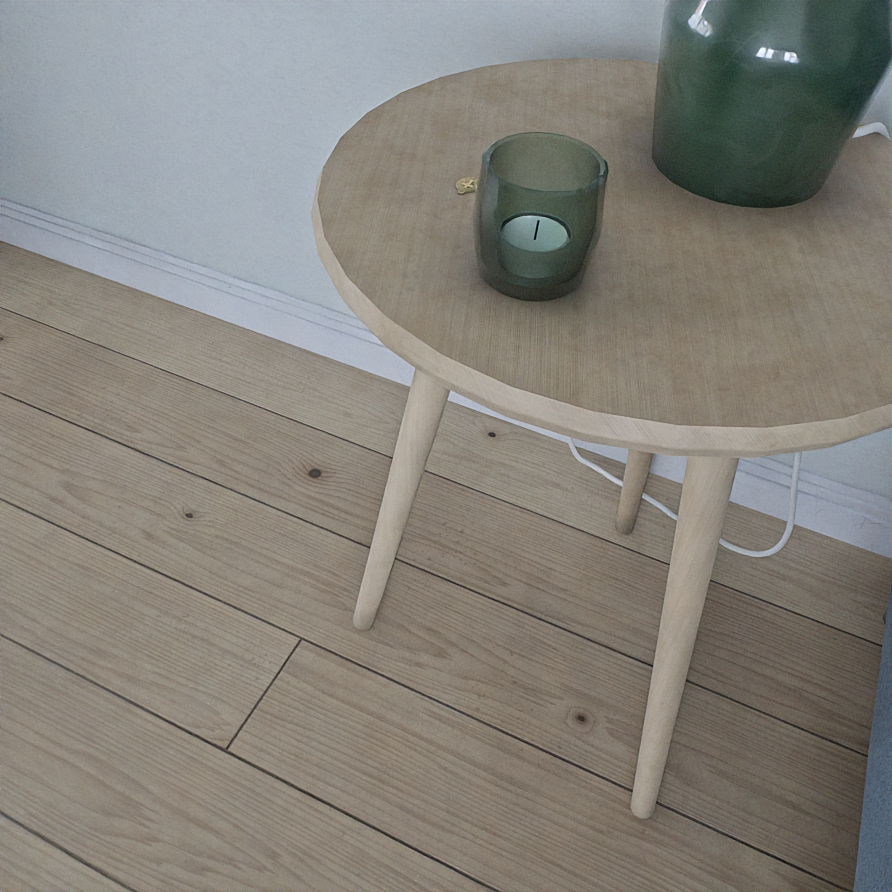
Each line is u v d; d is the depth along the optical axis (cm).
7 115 117.4
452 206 50.2
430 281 45.0
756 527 102.0
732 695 86.8
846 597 95.6
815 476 97.5
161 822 75.9
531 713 84.5
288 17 88.8
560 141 56.2
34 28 104.9
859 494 96.3
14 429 107.7
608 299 44.6
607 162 54.6
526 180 52.6
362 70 89.1
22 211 129.1
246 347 120.3
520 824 77.1
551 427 40.1
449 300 44.0
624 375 40.5
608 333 42.7
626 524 98.3
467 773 80.1
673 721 68.7
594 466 106.9
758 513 103.5
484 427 111.5
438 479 105.0
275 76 94.2
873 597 95.8
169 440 107.5
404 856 74.8
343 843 75.4
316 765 80.0
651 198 51.7
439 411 65.6
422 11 82.1
